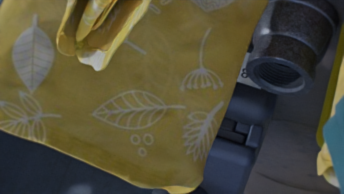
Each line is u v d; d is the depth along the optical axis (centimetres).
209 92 43.8
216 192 56.8
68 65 42.7
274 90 49.9
